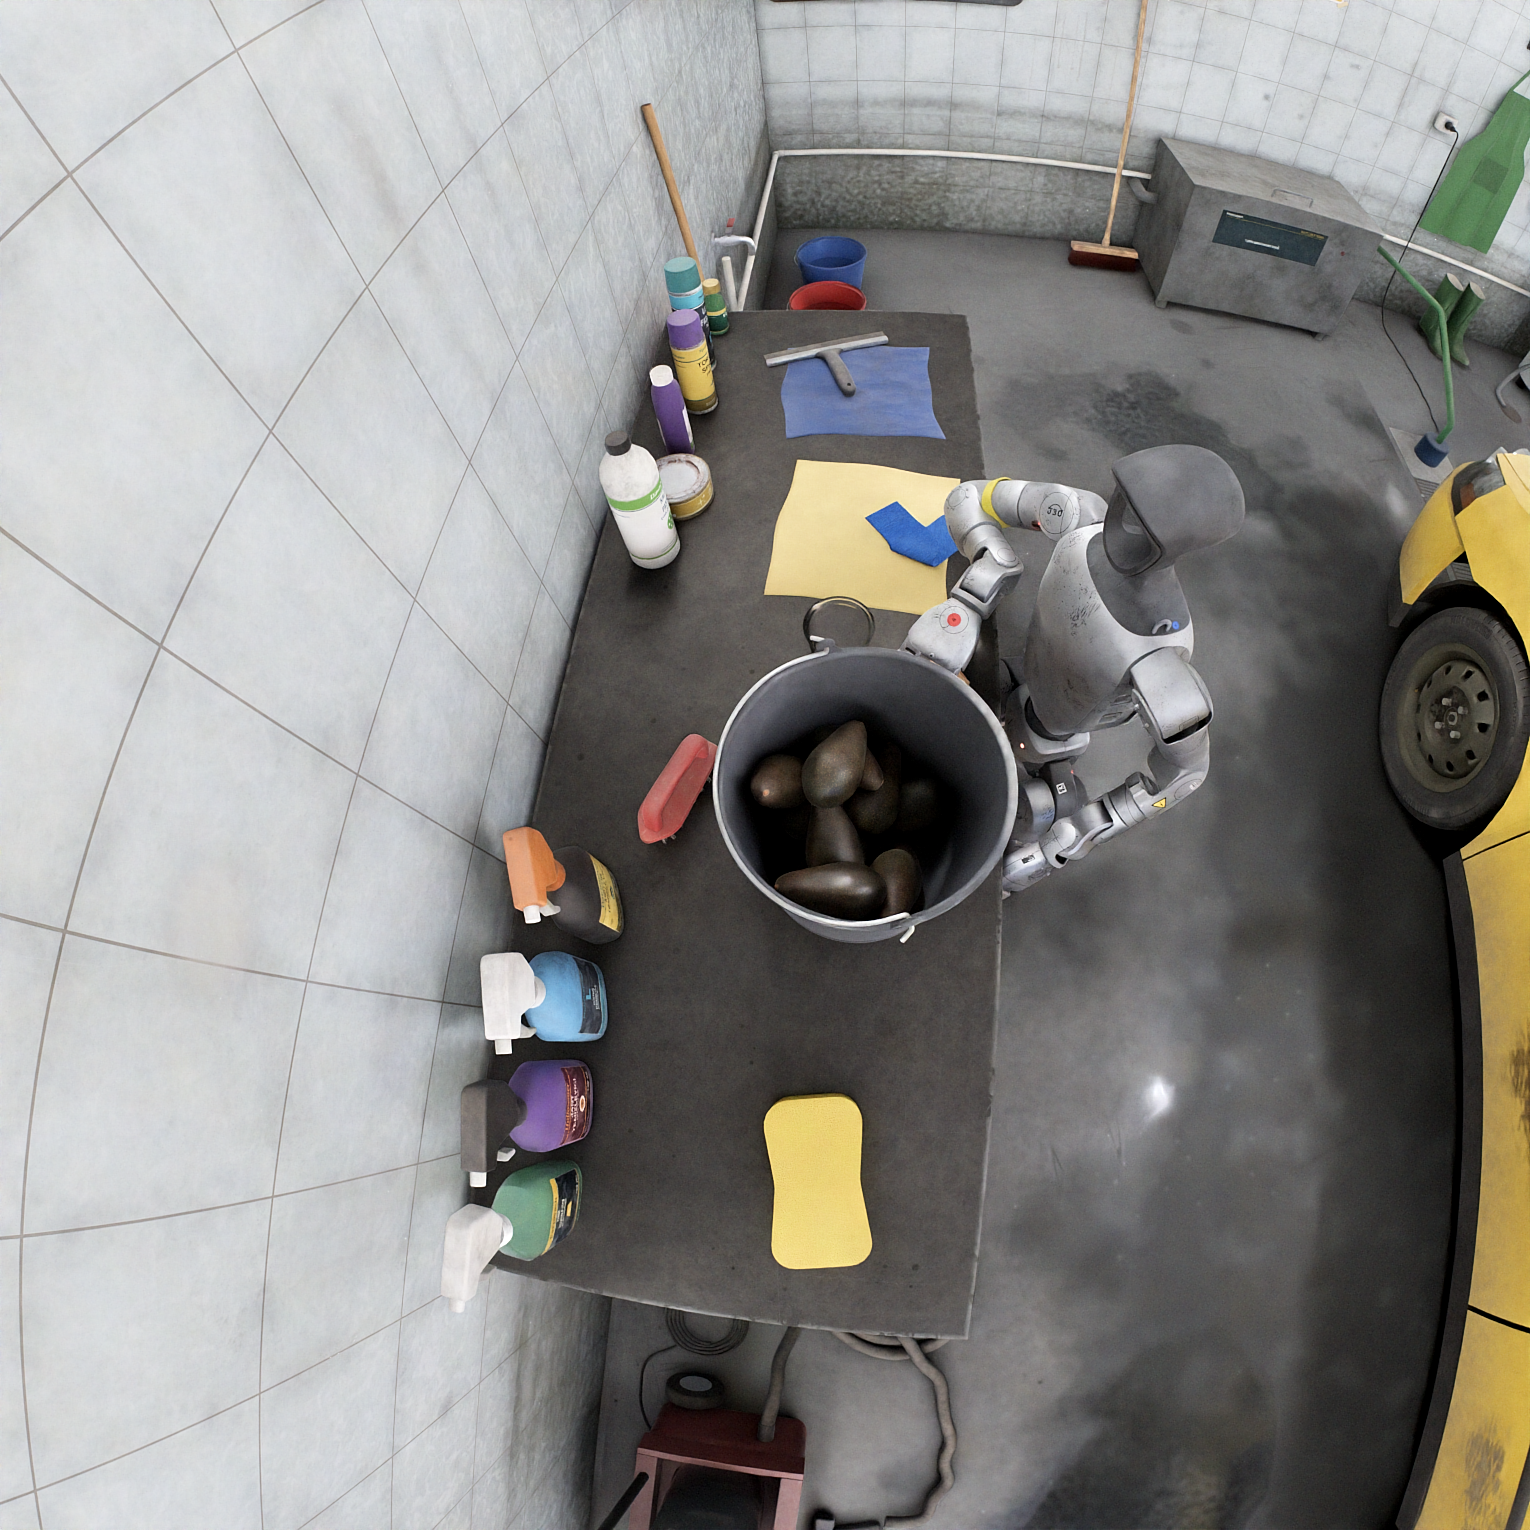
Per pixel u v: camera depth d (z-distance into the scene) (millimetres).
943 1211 757
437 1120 774
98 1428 263
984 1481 1224
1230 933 1626
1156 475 573
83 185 236
